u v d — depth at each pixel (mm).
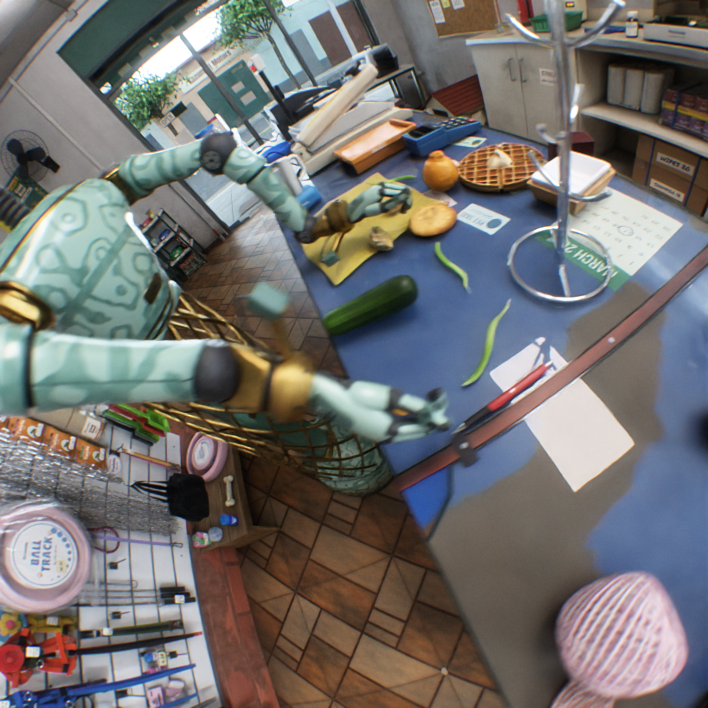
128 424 1105
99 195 338
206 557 1163
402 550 1059
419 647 835
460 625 827
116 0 1267
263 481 1498
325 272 560
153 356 191
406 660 824
